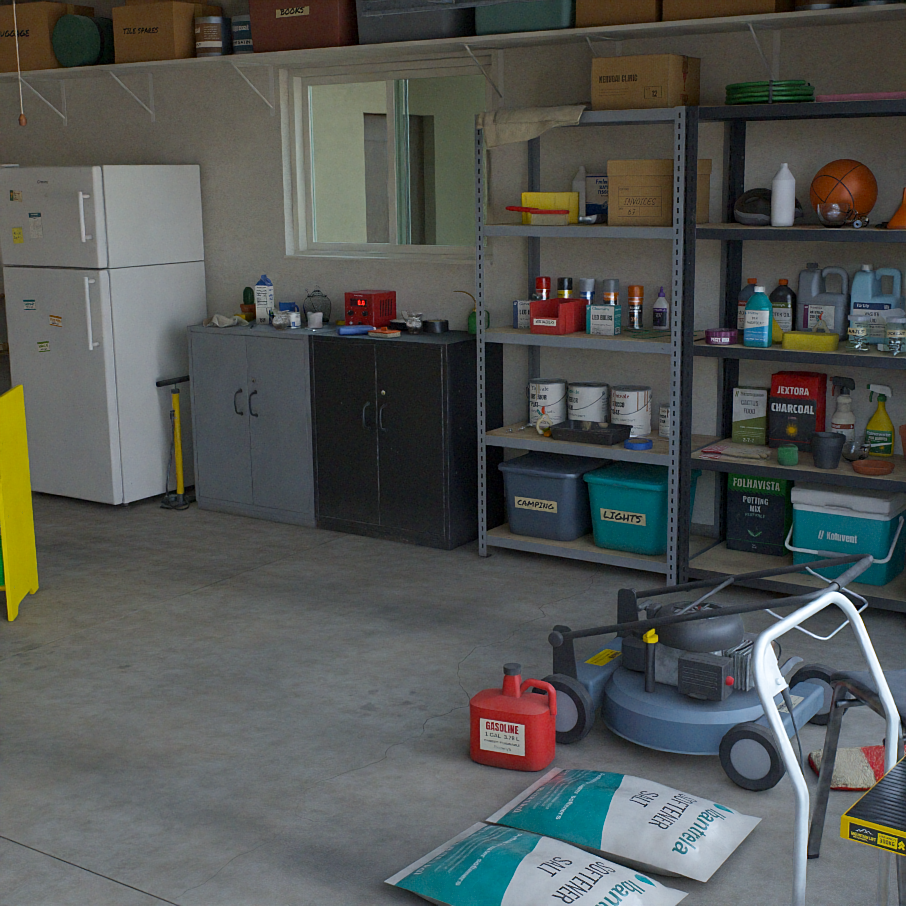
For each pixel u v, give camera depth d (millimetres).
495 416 6125
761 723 3669
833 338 4874
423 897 3063
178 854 3313
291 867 3244
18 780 3731
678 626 3819
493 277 6087
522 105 5855
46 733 4044
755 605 3552
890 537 4988
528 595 5291
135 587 5463
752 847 3309
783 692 2223
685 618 3671
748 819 3370
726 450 5202
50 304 6660
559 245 5875
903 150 5014
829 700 3989
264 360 6321
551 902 2901
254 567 5718
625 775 3468
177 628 4963
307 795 3618
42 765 3824
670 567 5332
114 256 6492
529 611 5099
